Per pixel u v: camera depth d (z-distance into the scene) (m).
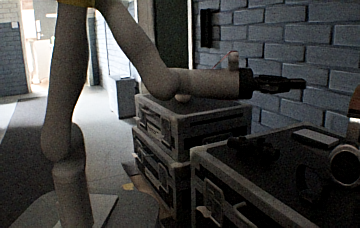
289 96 1.100
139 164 1.433
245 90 0.621
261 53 1.207
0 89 4.287
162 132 1.095
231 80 0.619
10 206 1.408
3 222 1.274
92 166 1.893
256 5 1.181
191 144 1.036
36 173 1.780
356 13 0.789
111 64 3.895
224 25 1.419
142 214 0.890
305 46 0.992
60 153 0.690
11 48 4.215
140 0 2.541
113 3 0.640
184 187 1.041
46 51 5.595
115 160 1.981
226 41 1.427
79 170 0.750
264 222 0.521
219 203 0.665
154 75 0.623
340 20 0.843
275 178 0.592
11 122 2.912
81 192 0.761
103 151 2.138
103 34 4.130
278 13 1.076
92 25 4.705
